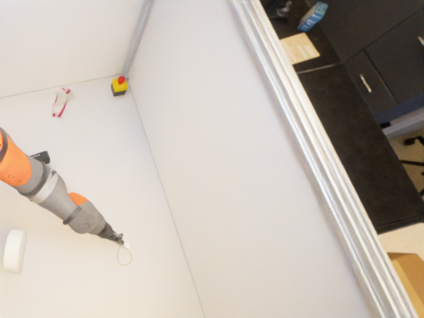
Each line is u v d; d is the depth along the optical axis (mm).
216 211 759
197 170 808
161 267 993
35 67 1047
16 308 970
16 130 1139
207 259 856
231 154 654
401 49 1402
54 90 1182
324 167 426
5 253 809
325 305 496
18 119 1152
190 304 960
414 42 1351
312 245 497
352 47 1600
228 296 786
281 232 558
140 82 1067
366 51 1541
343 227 420
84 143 1118
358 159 849
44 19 853
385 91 1500
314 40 958
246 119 587
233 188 671
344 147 860
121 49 1050
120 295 973
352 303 448
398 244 774
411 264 617
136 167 1088
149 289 975
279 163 529
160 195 1058
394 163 843
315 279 505
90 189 1070
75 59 1050
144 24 928
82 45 989
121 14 895
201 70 697
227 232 730
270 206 572
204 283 905
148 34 927
